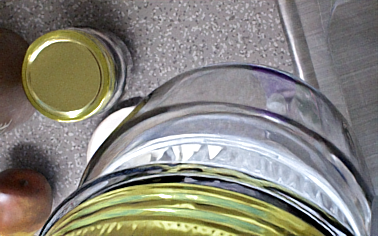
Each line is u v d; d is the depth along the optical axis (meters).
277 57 0.423
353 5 0.570
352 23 0.575
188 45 0.425
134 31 0.424
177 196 0.070
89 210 0.075
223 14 0.417
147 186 0.073
